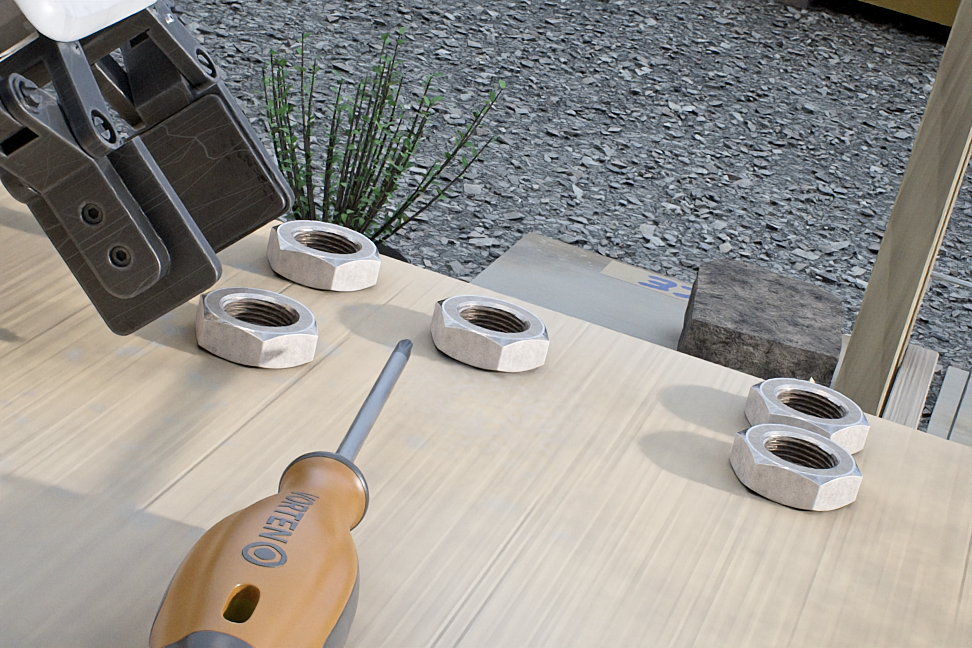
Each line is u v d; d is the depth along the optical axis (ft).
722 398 1.924
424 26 13.296
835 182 12.144
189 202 1.871
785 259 10.531
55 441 1.537
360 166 7.606
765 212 11.152
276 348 1.738
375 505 1.561
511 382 1.843
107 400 1.620
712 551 1.621
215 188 1.863
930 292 10.576
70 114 1.584
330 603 1.234
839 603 1.589
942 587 1.658
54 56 1.594
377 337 1.867
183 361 1.722
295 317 1.785
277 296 1.812
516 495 1.633
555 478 1.679
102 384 1.645
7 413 1.560
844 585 1.620
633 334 8.833
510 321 1.911
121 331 1.658
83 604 1.337
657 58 13.989
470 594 1.467
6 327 1.703
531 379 1.860
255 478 1.556
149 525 1.452
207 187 1.864
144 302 1.648
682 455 1.781
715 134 12.515
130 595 1.360
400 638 1.389
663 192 11.141
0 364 1.636
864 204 11.762
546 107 12.080
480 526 1.569
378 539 1.512
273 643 1.174
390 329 1.892
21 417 1.560
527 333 1.863
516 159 11.048
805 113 13.551
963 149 2.656
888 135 13.504
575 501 1.647
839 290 10.247
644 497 1.684
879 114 13.969
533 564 1.532
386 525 1.535
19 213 1.945
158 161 1.863
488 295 2.033
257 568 1.214
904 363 4.058
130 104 1.864
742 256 10.404
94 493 1.477
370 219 7.252
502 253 9.519
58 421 1.568
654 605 1.516
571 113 12.143
